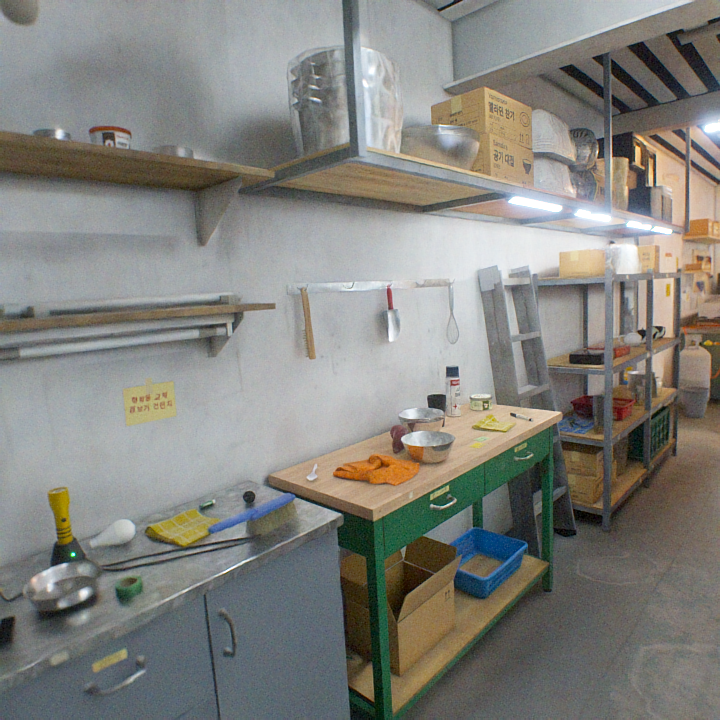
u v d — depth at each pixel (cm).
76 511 131.7
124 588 104.7
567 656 200.9
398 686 170.4
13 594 107.5
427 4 227.1
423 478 163.1
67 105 125.1
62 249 126.3
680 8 172.9
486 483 193.4
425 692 171.9
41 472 125.4
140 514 144.3
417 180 172.3
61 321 107.4
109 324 120.4
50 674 89.1
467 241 259.9
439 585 187.0
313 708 137.0
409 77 220.4
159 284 145.1
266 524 134.5
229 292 148.2
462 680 192.1
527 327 290.6
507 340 261.0
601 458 312.4
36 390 123.7
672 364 594.3
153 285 143.8
